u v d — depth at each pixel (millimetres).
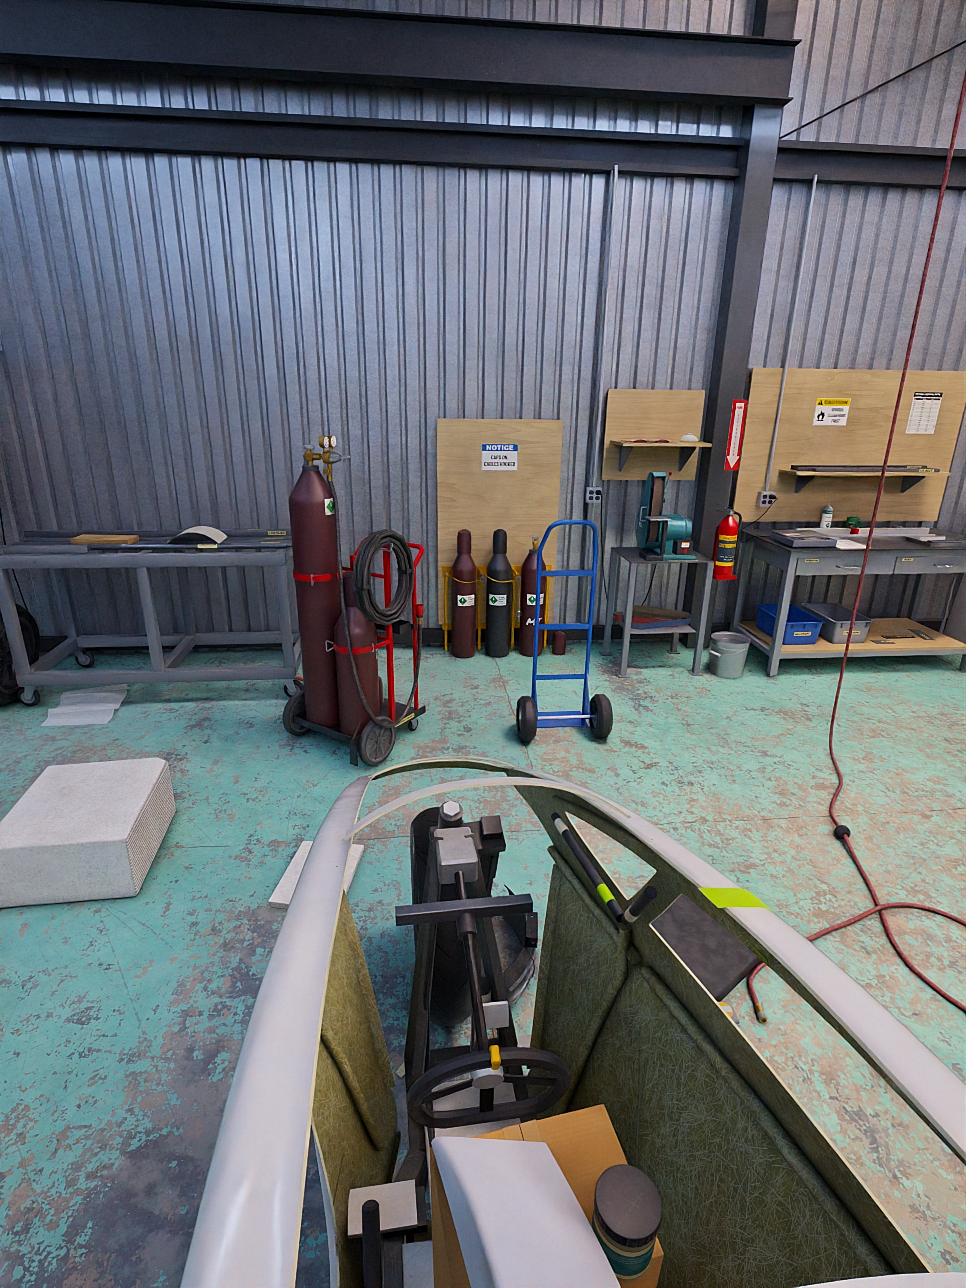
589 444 4821
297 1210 451
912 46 4183
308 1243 1544
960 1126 508
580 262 4413
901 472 4783
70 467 4519
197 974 2252
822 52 4135
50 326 4226
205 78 3883
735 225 4314
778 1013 2138
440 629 5119
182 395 4454
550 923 1779
